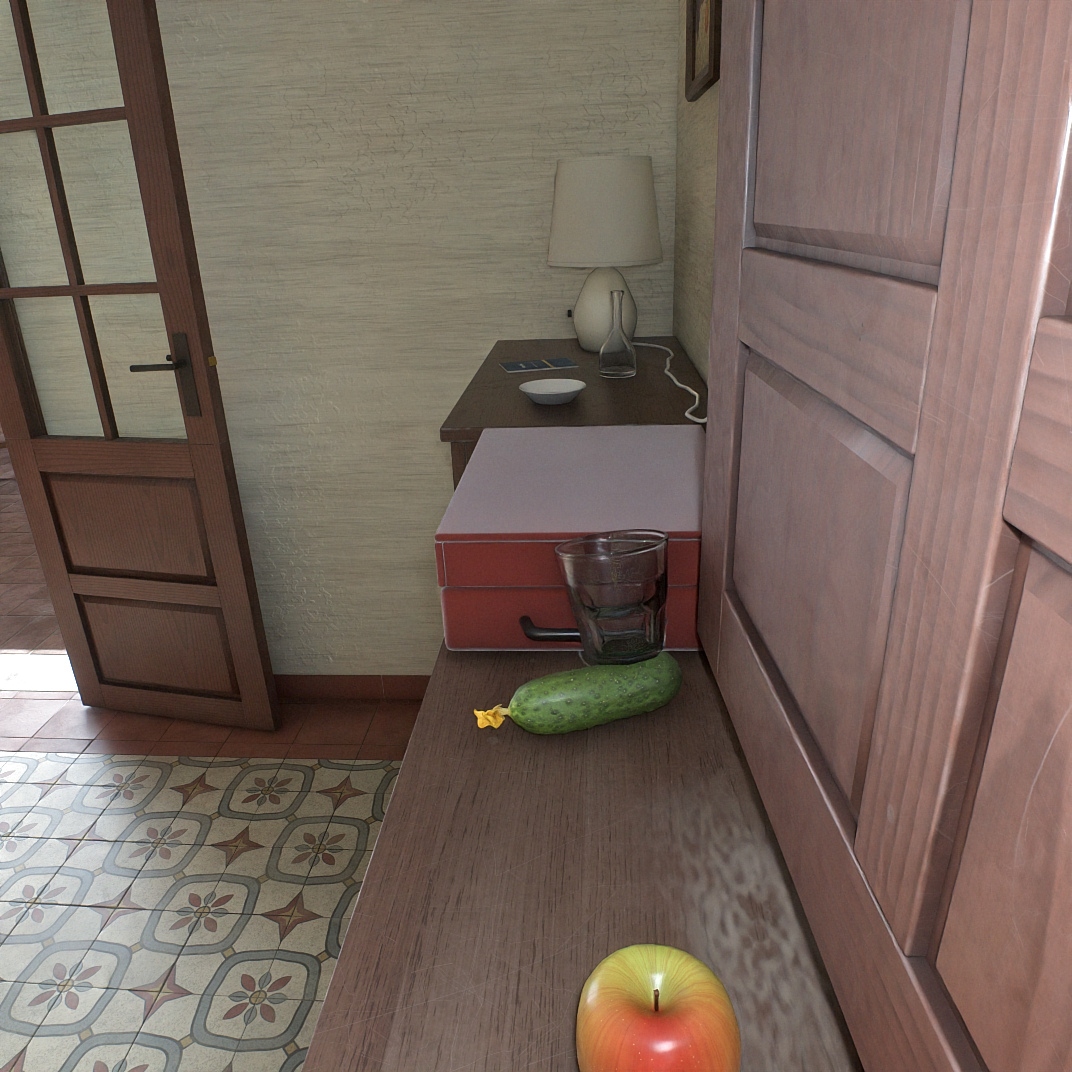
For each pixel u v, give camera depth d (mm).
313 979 1572
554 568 701
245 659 2244
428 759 610
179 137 1900
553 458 886
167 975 1586
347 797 2069
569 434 973
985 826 225
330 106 1856
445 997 424
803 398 380
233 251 1997
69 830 1978
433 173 1900
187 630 2257
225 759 2227
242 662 2251
